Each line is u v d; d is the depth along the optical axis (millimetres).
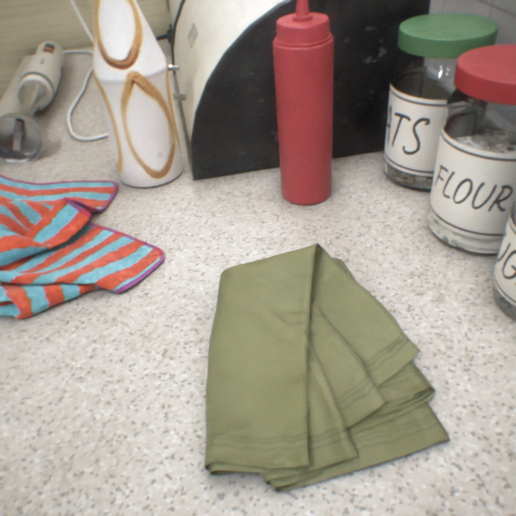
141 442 332
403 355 353
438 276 433
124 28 491
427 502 288
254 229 506
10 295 422
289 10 496
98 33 497
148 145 552
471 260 445
